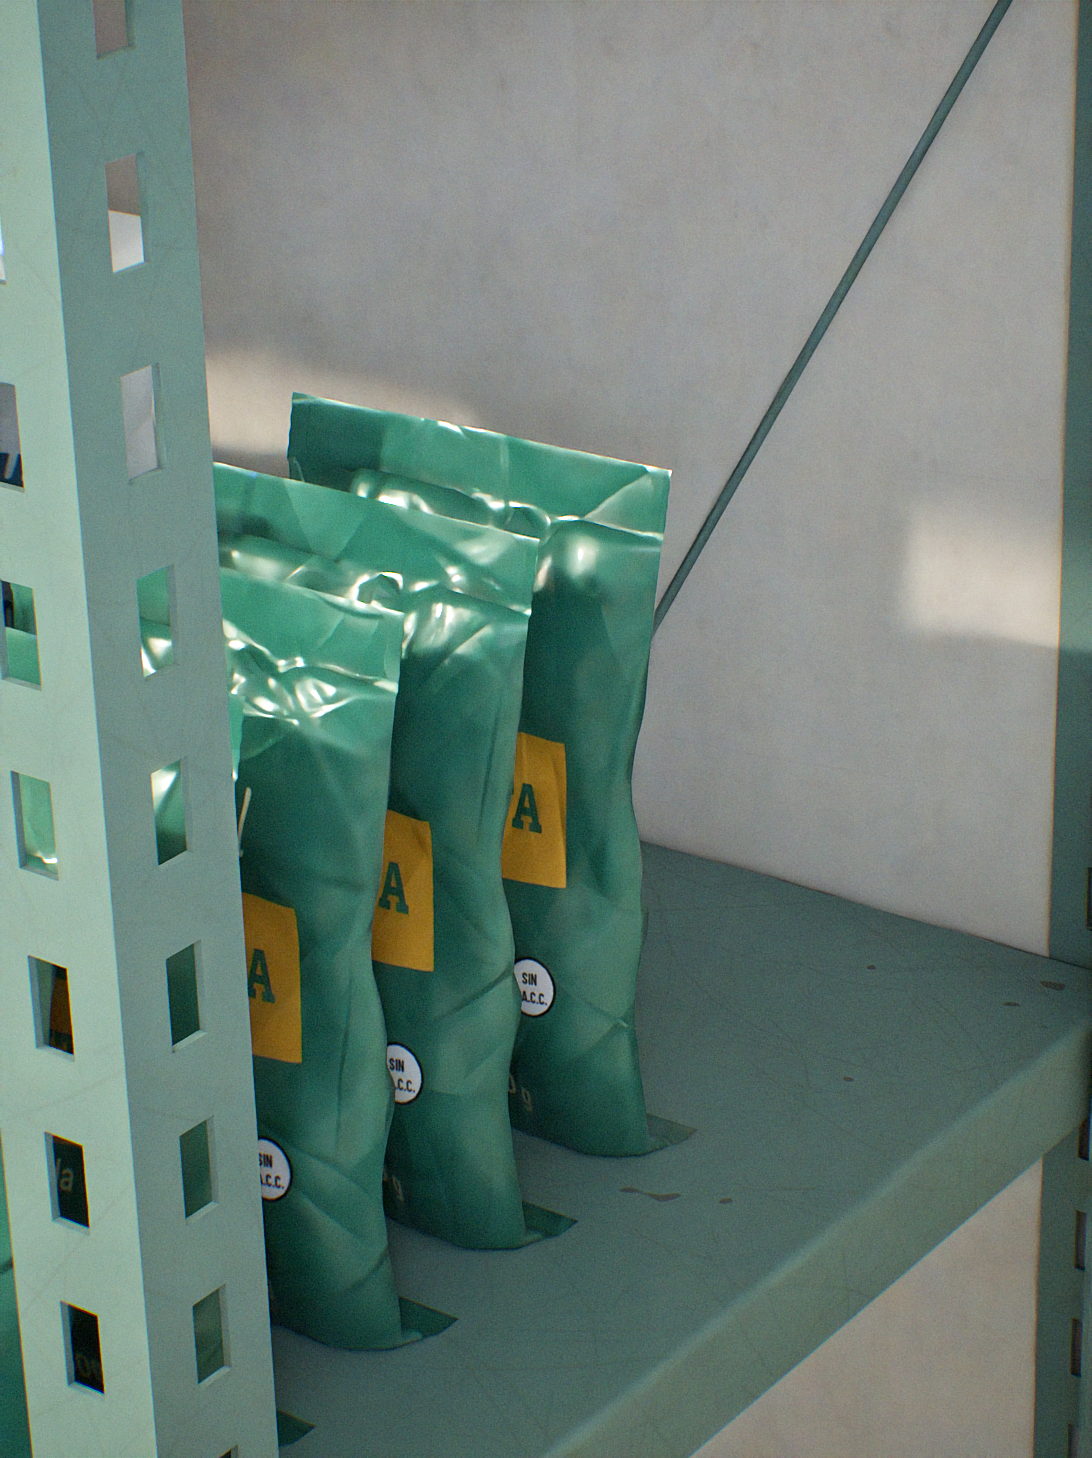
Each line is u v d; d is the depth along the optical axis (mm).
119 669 664
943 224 1025
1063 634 1041
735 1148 982
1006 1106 1011
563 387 1127
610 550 918
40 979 764
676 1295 918
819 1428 1213
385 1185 948
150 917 687
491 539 878
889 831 1110
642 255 1091
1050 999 1054
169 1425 727
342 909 852
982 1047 1029
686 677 1137
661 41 1061
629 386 1111
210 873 699
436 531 887
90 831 674
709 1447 1247
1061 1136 1045
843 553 1085
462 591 885
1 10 616
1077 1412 1136
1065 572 1033
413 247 1143
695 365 1094
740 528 1104
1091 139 981
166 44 638
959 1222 1004
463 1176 929
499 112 1105
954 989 1061
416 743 886
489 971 909
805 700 1112
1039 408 1027
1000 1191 1132
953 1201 998
